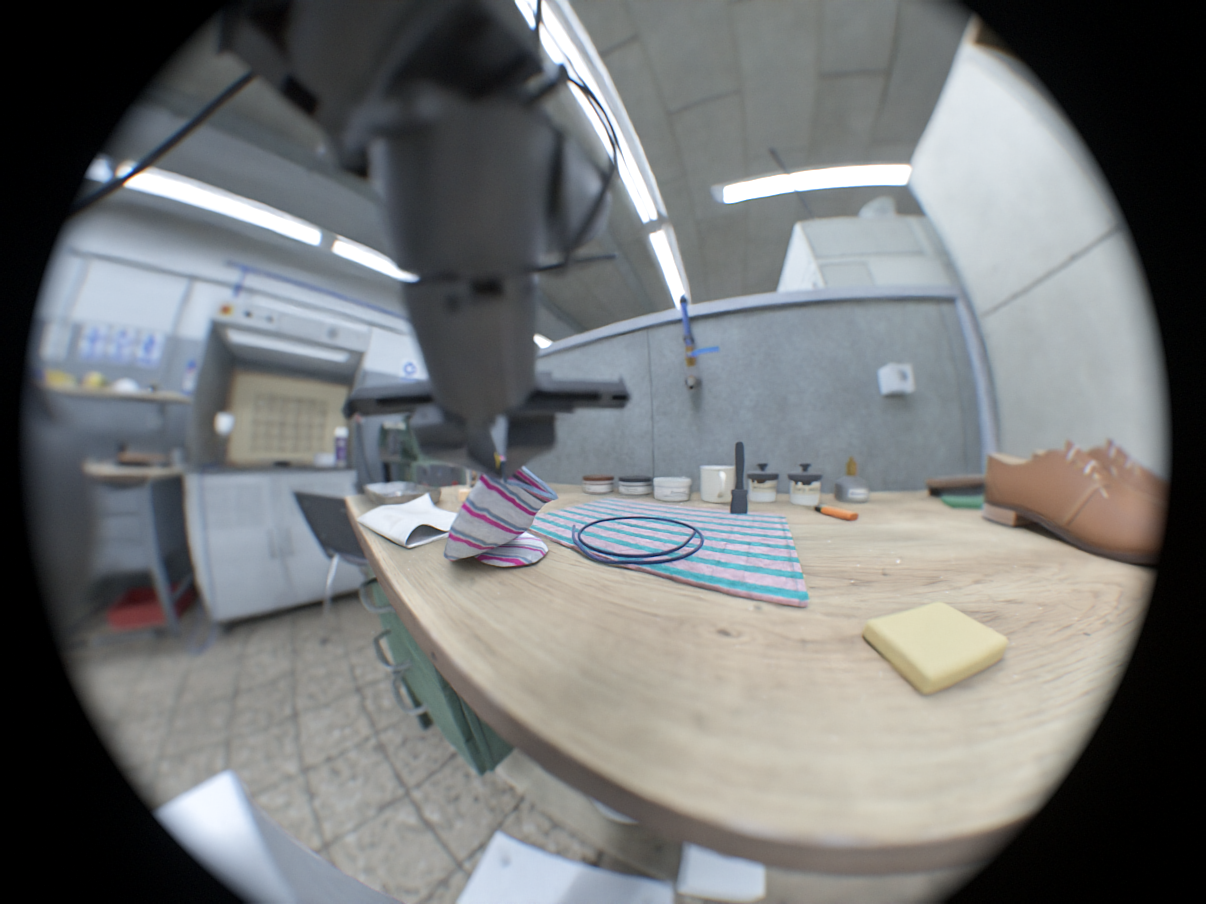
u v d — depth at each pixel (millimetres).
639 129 1016
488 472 154
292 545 677
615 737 55
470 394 87
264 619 481
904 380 331
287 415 940
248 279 584
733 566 182
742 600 138
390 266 1285
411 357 1891
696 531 282
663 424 716
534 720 62
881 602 87
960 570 68
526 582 181
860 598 99
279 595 559
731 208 1652
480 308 63
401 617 139
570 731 58
